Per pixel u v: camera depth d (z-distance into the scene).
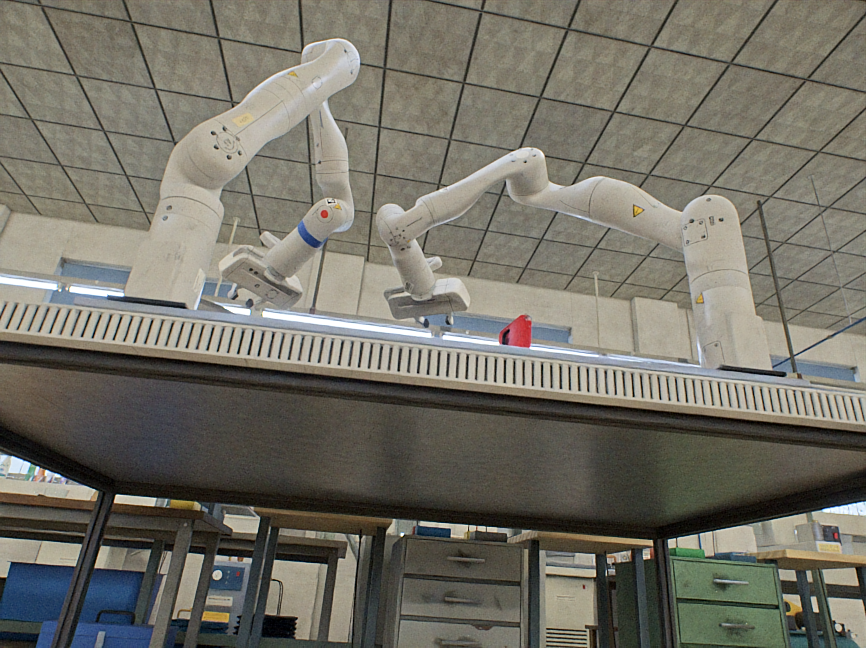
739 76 4.081
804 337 7.345
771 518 1.440
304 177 5.396
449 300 1.364
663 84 4.189
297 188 5.549
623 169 5.023
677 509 1.628
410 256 1.277
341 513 1.862
